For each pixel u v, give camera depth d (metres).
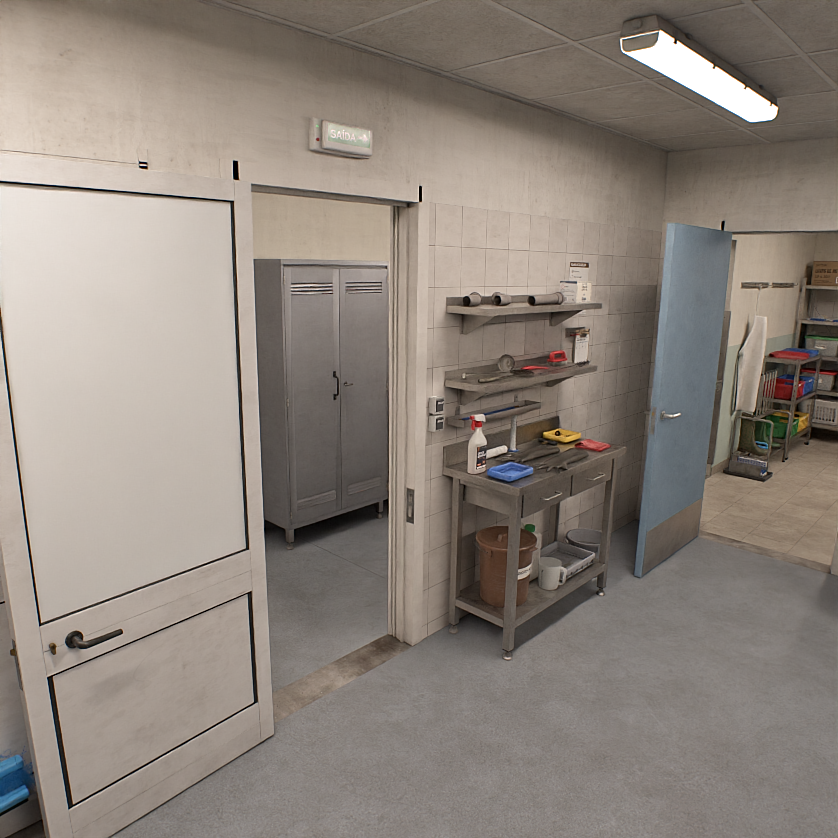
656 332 4.601
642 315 4.456
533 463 3.242
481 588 3.284
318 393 4.222
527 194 3.302
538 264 3.472
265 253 4.261
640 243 4.266
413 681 2.947
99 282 1.805
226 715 2.385
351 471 4.545
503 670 3.038
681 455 4.106
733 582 3.925
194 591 2.190
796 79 2.610
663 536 4.113
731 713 2.737
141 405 1.960
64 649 1.870
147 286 1.915
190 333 2.048
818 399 7.566
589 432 4.183
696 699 2.831
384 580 3.908
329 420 4.326
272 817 2.183
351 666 3.048
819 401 7.259
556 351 3.570
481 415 3.027
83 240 1.753
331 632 3.337
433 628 3.340
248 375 2.225
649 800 2.274
